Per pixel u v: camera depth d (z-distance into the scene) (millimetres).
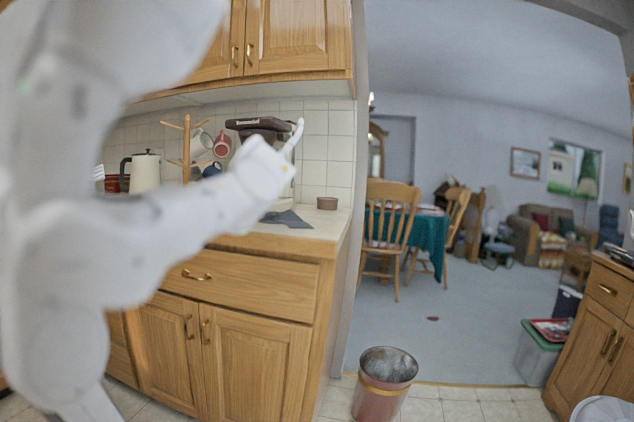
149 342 943
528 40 1387
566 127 2783
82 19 132
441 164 3905
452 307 2037
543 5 658
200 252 773
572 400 595
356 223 1191
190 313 828
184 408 954
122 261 226
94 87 165
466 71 2499
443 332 1688
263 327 741
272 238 663
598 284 618
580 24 810
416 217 2149
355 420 1049
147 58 186
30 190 161
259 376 782
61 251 176
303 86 1013
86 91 162
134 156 1150
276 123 871
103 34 144
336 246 610
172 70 215
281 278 694
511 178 3439
